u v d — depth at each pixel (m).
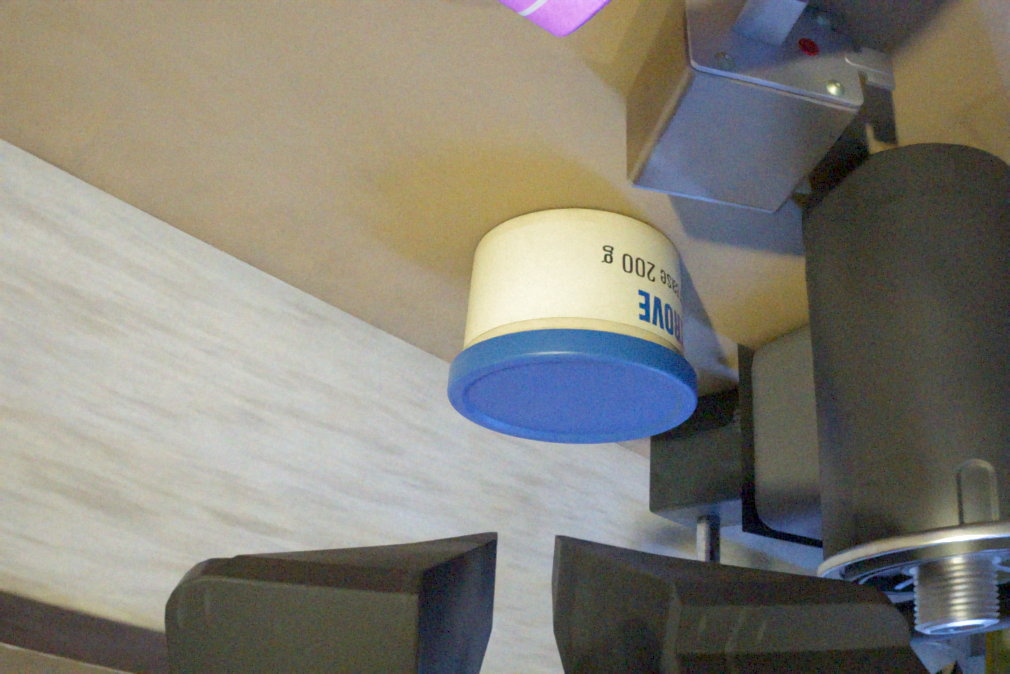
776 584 0.099
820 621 0.094
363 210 0.313
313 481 0.370
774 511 0.343
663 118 0.211
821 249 0.253
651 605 0.107
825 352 0.243
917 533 0.196
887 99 0.236
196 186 0.305
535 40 0.231
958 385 0.205
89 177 0.302
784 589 0.098
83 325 0.308
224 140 0.279
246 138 0.278
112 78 0.252
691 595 0.096
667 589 0.102
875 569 0.210
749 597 0.096
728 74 0.194
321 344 0.391
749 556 0.644
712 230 0.307
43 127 0.275
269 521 0.349
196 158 0.289
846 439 0.225
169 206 0.317
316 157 0.286
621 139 0.266
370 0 0.221
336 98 0.258
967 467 0.196
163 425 0.324
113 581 0.292
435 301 0.372
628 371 0.285
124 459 0.308
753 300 0.350
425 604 0.103
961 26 0.205
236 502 0.340
